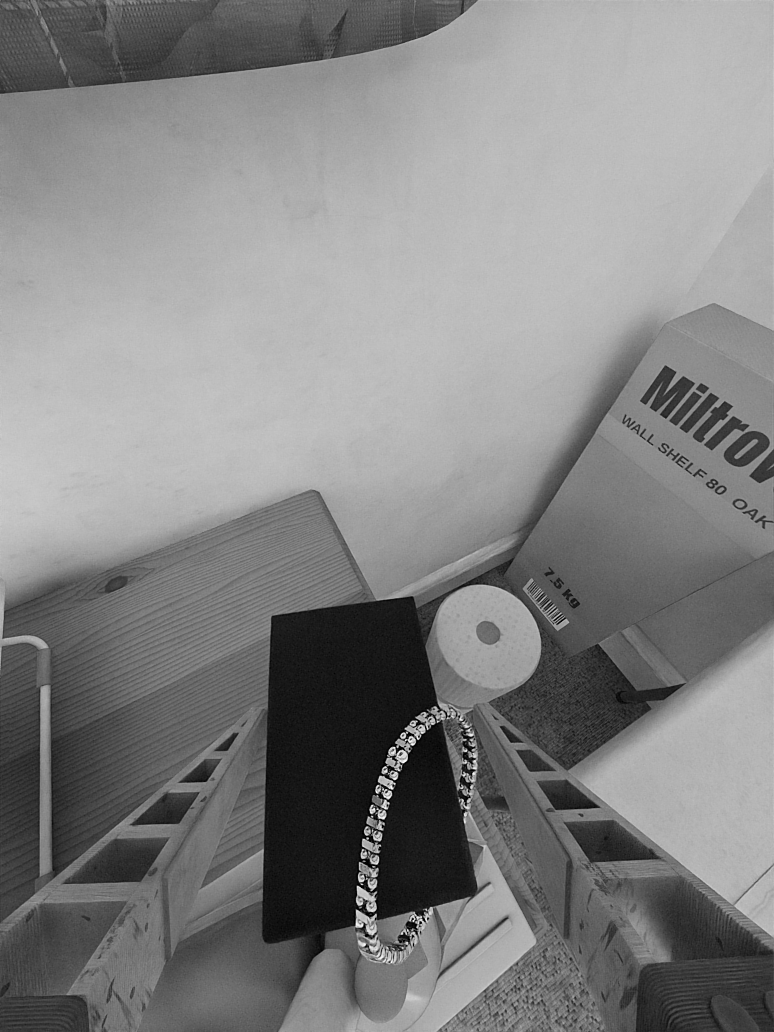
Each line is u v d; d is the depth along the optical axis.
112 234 0.221
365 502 0.581
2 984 0.050
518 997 0.696
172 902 0.061
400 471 0.561
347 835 0.096
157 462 0.354
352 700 0.116
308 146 0.233
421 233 0.307
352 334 0.348
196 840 0.070
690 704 0.326
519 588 1.113
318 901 0.089
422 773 0.105
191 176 0.218
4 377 0.249
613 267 0.442
